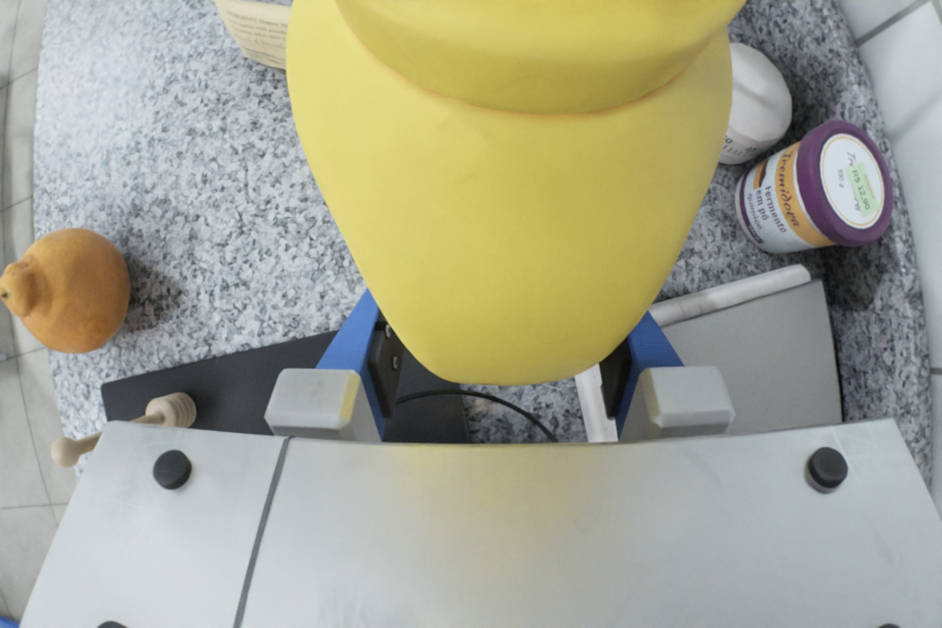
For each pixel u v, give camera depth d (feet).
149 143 0.830
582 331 0.206
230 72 0.841
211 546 0.172
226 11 0.662
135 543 0.170
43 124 0.810
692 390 0.242
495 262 0.177
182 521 0.180
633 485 0.190
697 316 0.788
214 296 0.839
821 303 0.800
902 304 0.698
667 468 0.194
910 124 0.637
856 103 0.693
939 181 0.608
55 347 0.664
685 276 0.891
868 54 0.678
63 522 0.172
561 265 0.179
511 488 0.193
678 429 0.234
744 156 0.841
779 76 0.770
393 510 0.187
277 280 0.847
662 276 0.198
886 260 0.721
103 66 0.821
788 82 0.861
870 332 0.796
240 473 0.199
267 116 0.846
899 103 0.647
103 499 0.184
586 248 0.175
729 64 0.168
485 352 0.215
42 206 0.812
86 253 0.669
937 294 0.664
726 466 0.191
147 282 0.830
